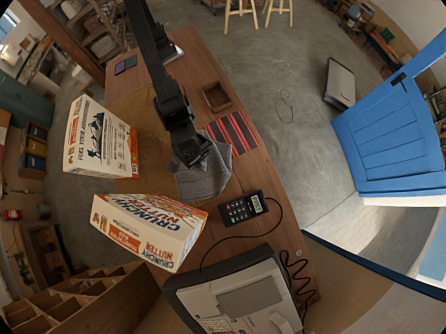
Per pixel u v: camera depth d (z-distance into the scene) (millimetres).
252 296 298
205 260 481
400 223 1281
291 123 1508
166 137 548
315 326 313
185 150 324
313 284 453
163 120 309
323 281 559
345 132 1317
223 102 564
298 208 1374
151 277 1062
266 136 1486
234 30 1767
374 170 1050
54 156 1487
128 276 817
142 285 892
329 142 1477
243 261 415
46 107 1396
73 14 401
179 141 300
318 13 2012
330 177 1417
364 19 1419
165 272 470
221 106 532
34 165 1135
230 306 293
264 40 1726
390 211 1326
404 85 454
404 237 1229
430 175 402
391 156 804
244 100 1550
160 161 534
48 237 1033
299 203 1382
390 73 1768
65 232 1301
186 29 661
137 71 611
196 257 482
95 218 208
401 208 1320
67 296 421
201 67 602
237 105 568
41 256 806
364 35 1995
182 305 356
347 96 1365
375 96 774
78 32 701
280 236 492
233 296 299
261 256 401
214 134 549
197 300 337
